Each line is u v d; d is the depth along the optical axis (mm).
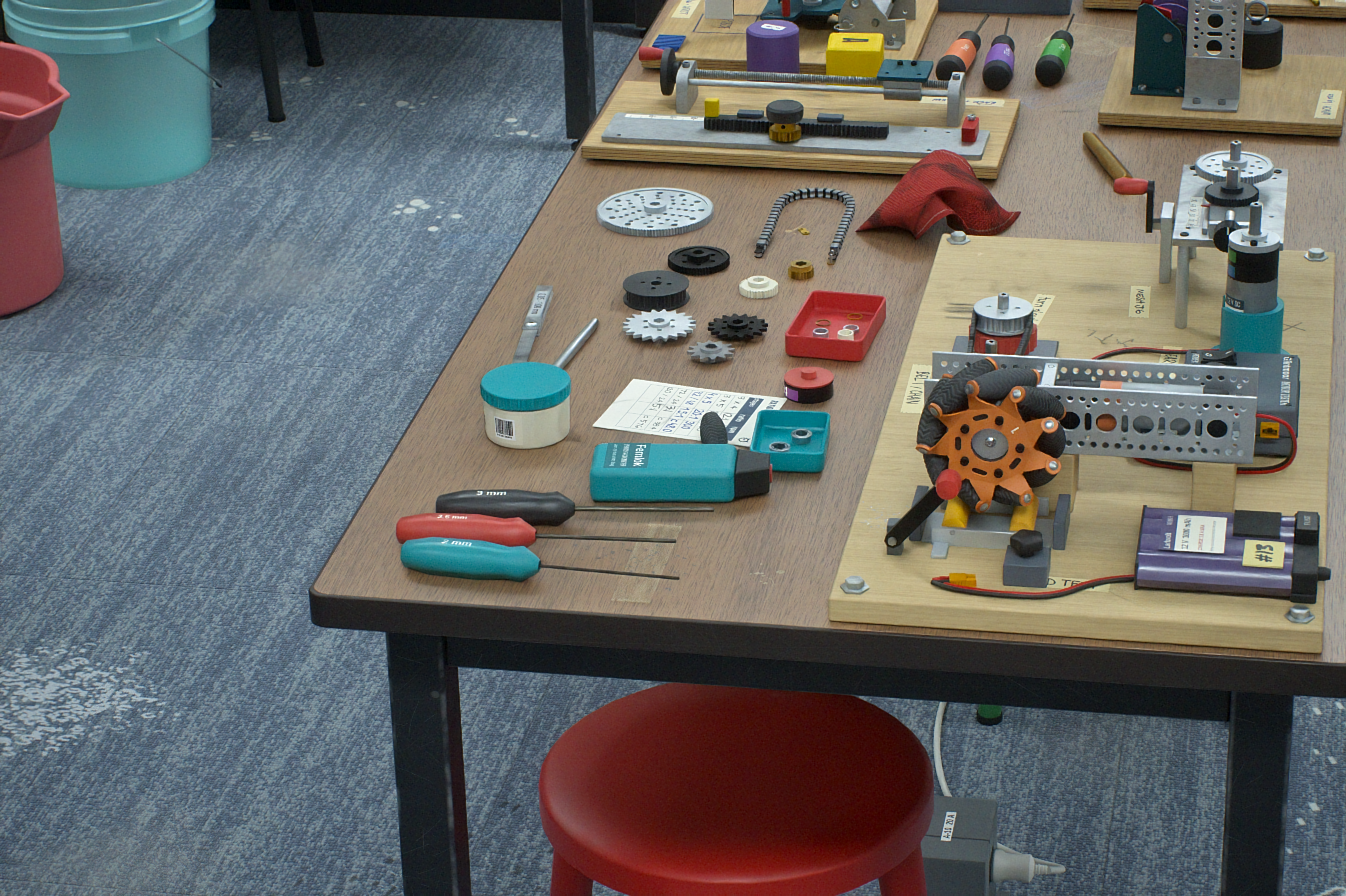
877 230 2754
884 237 2740
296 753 3472
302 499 4007
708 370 2511
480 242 4731
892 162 2853
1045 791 3368
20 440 4177
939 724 3480
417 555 2217
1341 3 3203
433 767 2291
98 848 3316
